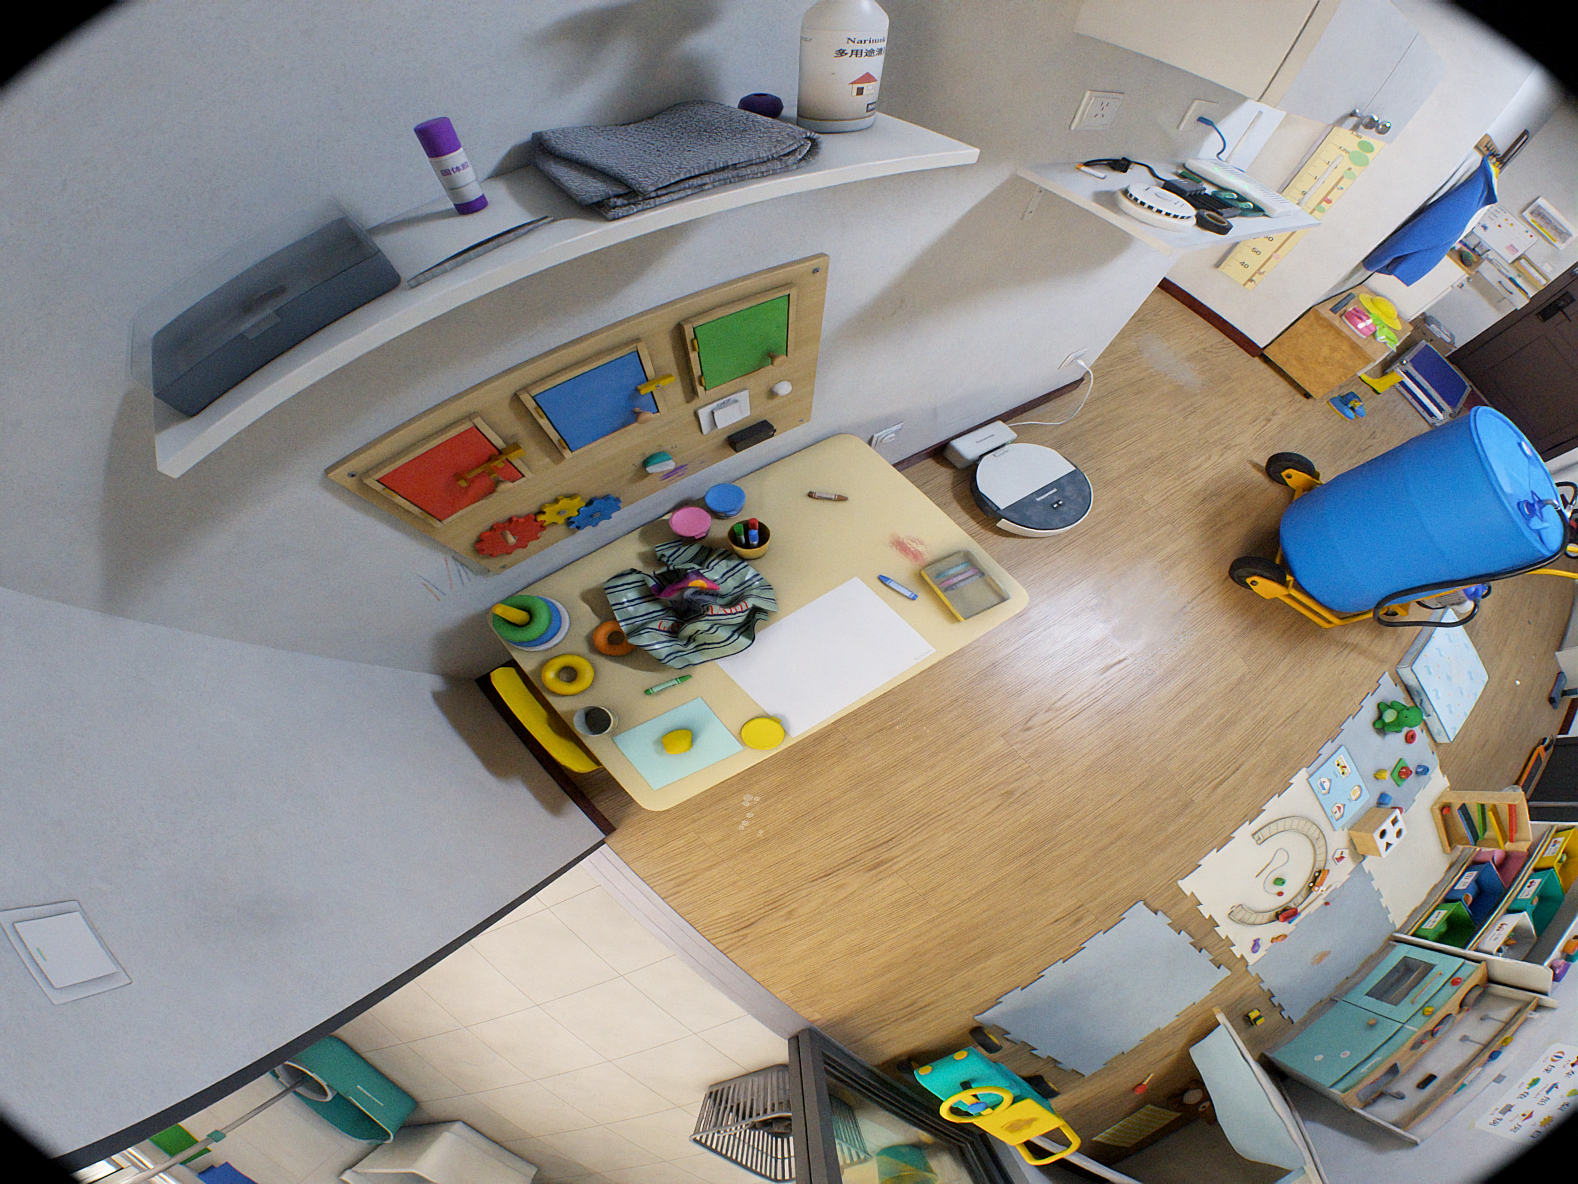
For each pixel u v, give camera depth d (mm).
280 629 692
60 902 165
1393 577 1131
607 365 582
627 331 557
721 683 1010
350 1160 641
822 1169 552
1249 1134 586
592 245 279
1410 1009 776
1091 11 220
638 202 271
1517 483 722
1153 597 1563
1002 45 290
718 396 785
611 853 1354
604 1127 1059
